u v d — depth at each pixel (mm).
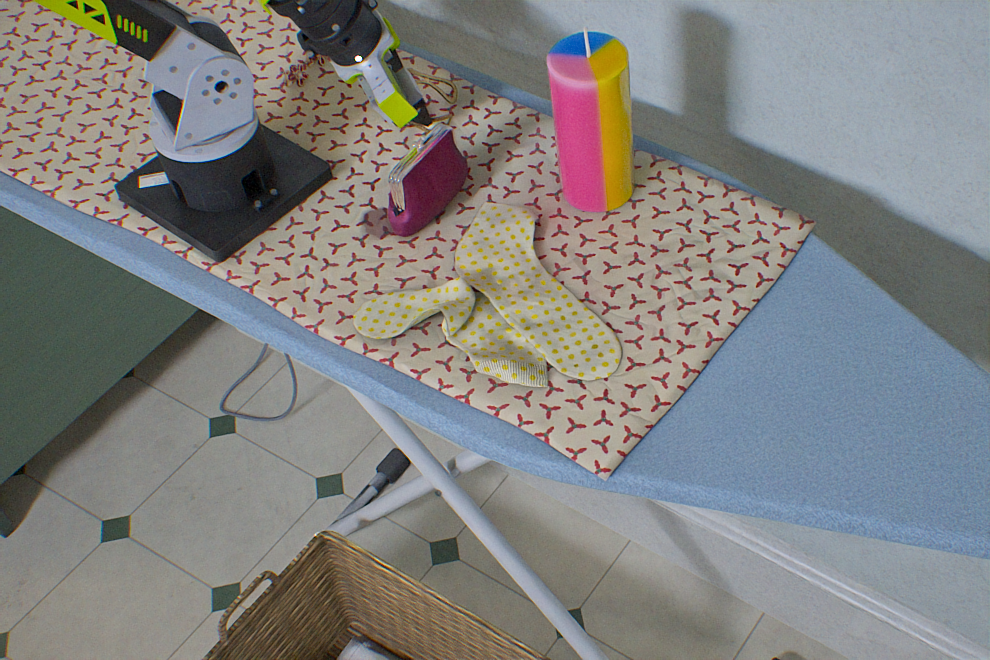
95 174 1357
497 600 2063
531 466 1121
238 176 1273
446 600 1834
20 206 1345
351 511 2151
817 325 1186
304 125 1388
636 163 1324
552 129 1362
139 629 2073
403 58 1445
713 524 1943
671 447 1114
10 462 2127
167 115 1244
